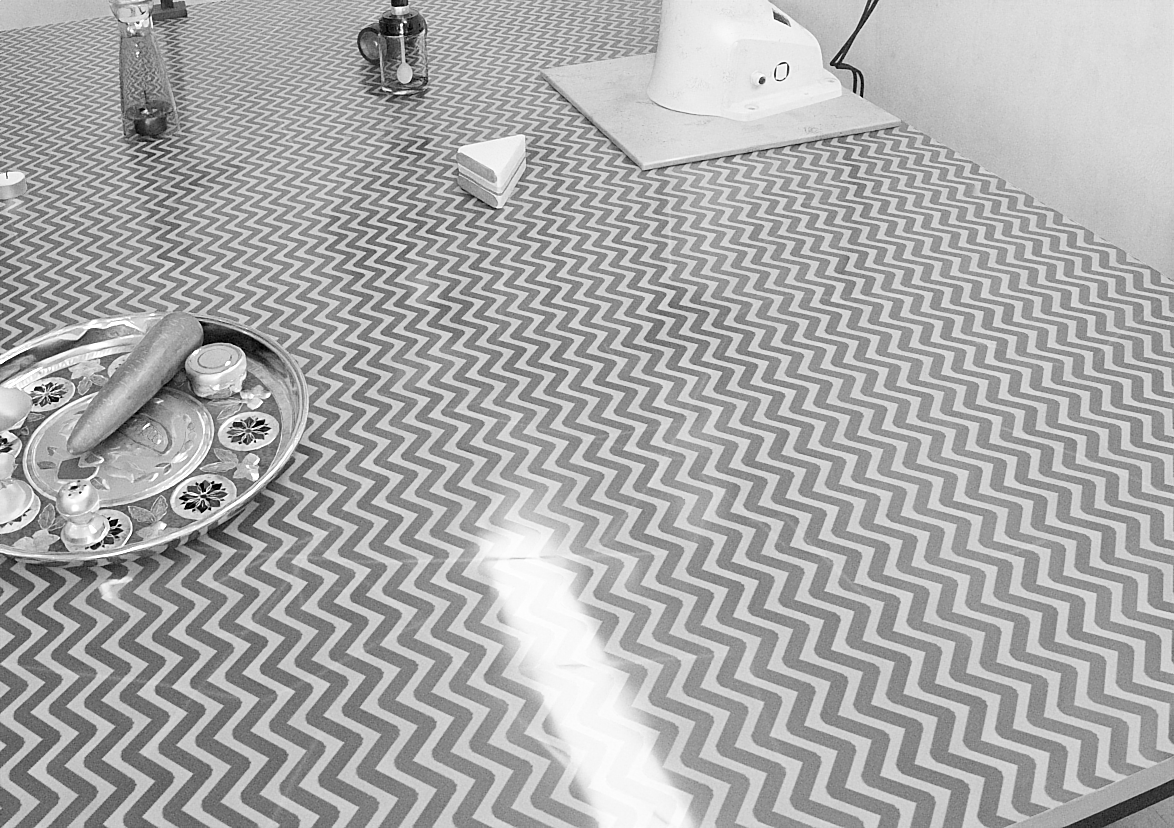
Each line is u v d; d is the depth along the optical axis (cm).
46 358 87.6
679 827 47.9
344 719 55.3
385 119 131.5
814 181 107.7
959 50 142.0
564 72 139.2
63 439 78.9
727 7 119.7
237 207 112.5
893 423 73.1
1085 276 87.3
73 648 60.7
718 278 92.6
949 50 144.0
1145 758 47.4
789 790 49.0
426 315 91.1
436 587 63.4
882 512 65.5
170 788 51.9
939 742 50.3
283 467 74.6
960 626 56.7
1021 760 48.6
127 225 110.6
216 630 61.5
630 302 90.4
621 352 84.0
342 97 139.3
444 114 131.5
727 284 91.6
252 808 50.7
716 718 53.3
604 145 119.7
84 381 85.5
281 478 73.5
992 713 51.3
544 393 80.0
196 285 98.5
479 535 67.2
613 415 77.0
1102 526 61.9
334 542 67.5
